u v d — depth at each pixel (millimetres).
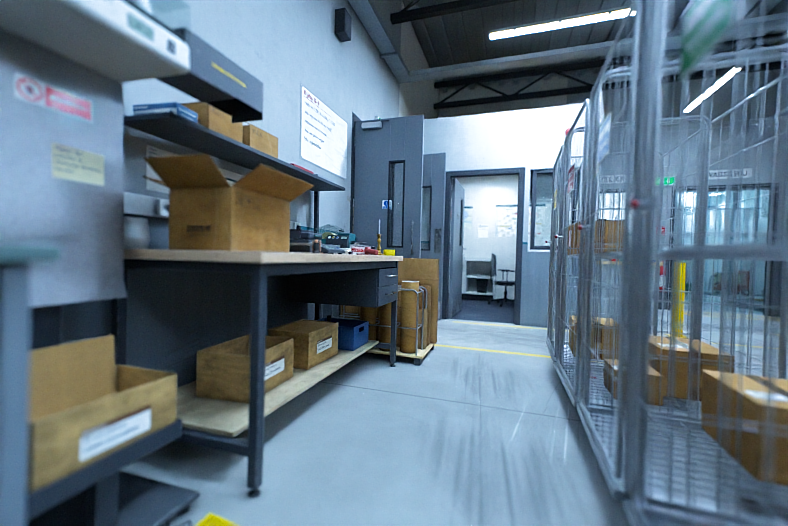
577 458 1682
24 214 1106
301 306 3097
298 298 2731
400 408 2166
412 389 2478
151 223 1793
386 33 4259
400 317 3318
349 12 3820
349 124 3894
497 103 7981
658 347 2000
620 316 1148
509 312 6157
